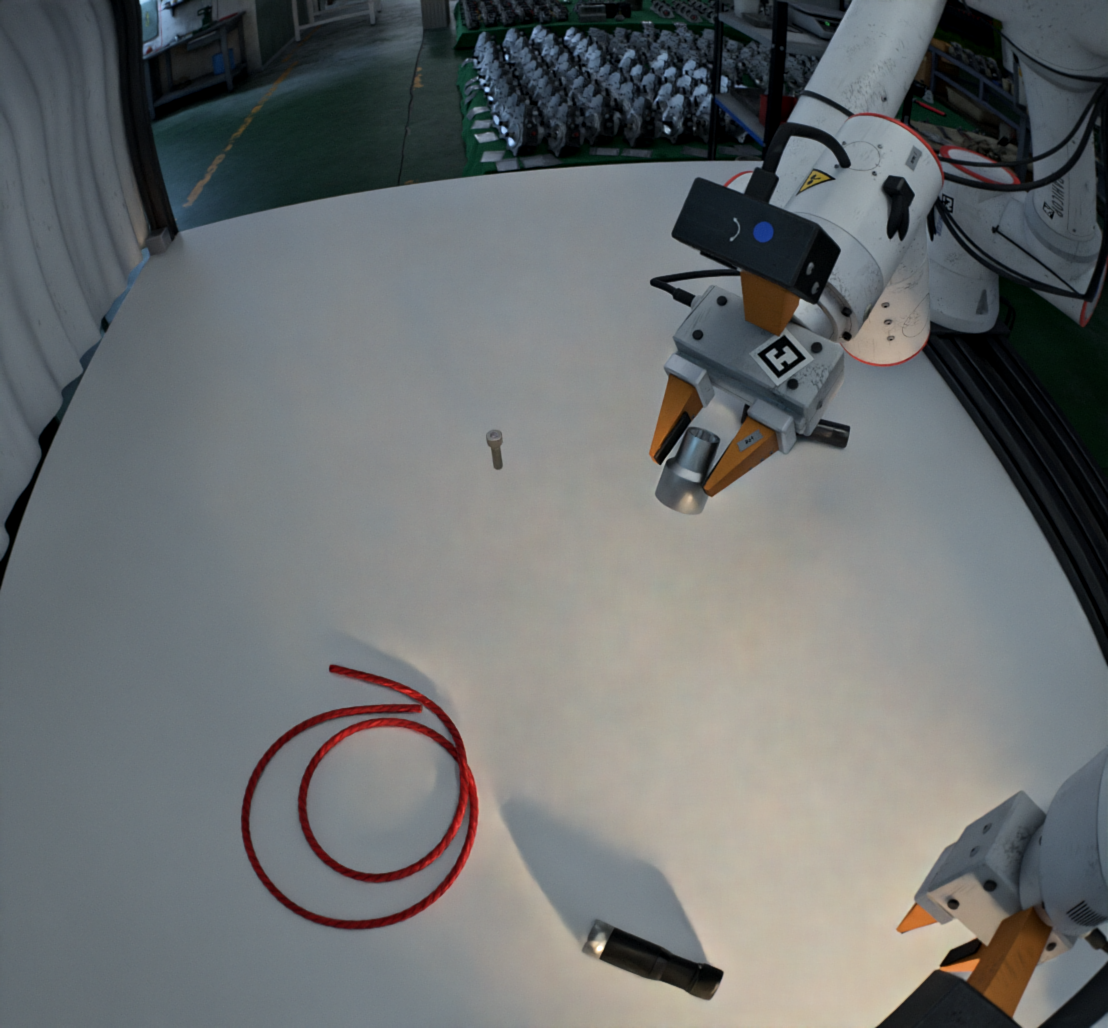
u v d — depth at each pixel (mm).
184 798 509
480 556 664
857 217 366
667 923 452
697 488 397
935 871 259
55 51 605
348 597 637
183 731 548
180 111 5077
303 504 712
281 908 456
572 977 429
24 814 473
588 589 638
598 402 798
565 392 811
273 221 1152
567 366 841
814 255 295
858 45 442
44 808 483
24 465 742
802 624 607
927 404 792
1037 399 741
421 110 4038
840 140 389
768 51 4151
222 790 516
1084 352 2357
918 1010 168
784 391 371
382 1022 404
